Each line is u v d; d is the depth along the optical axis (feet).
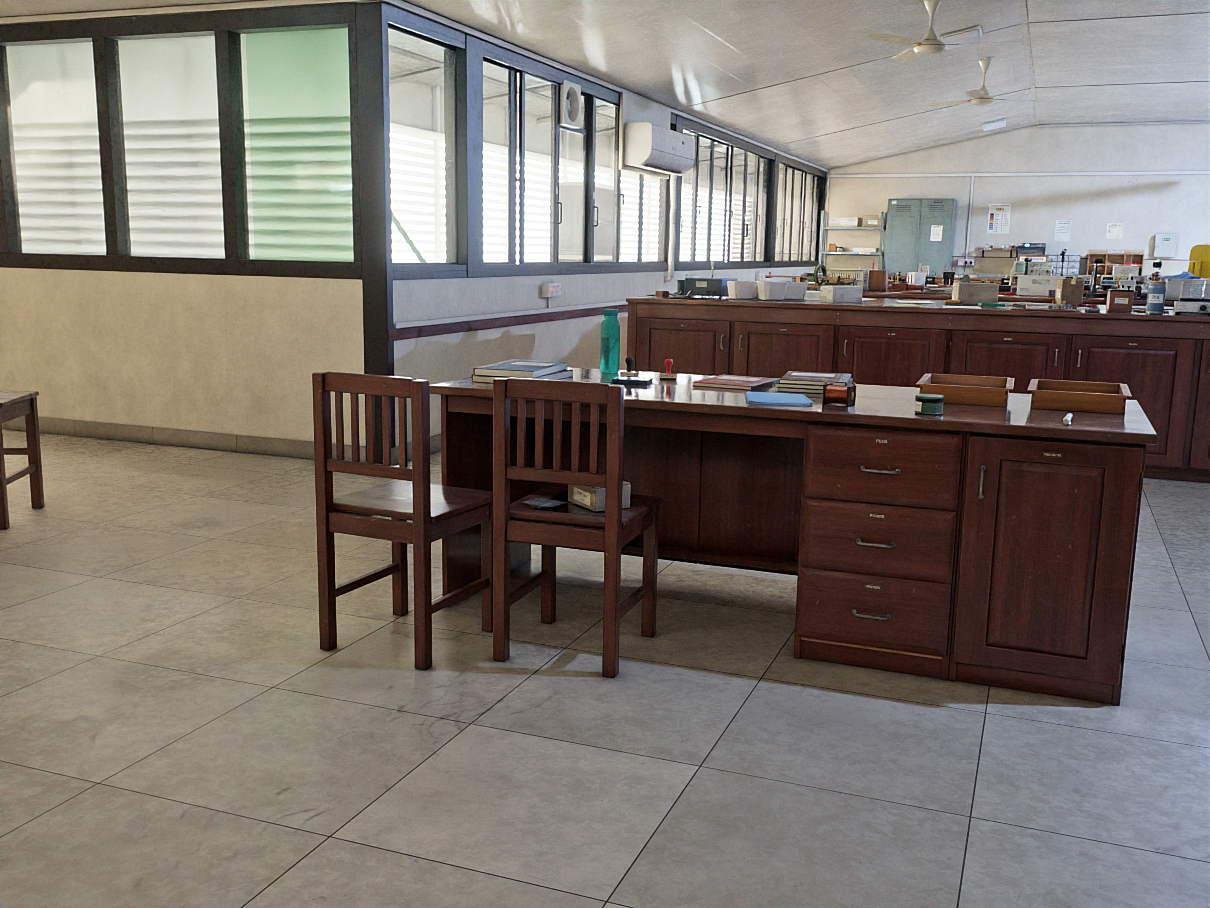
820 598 10.697
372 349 19.836
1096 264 27.860
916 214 52.714
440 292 21.315
